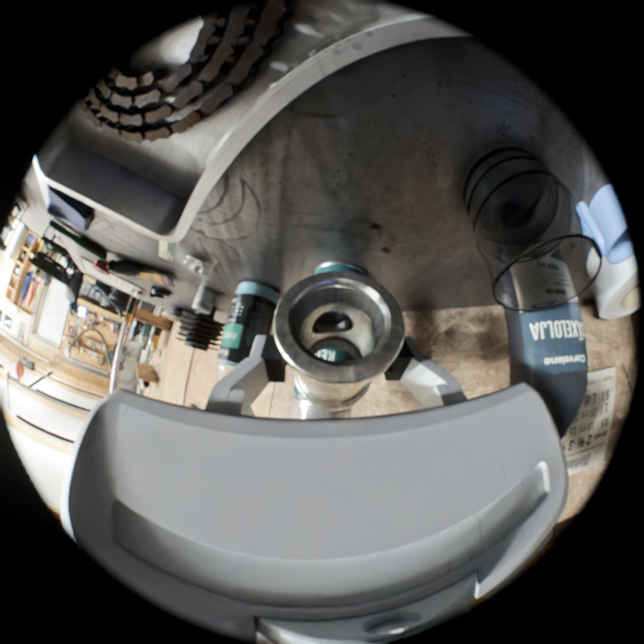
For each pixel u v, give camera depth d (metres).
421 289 0.217
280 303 0.083
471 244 0.124
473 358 0.207
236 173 0.105
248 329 0.253
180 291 0.372
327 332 0.131
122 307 2.196
